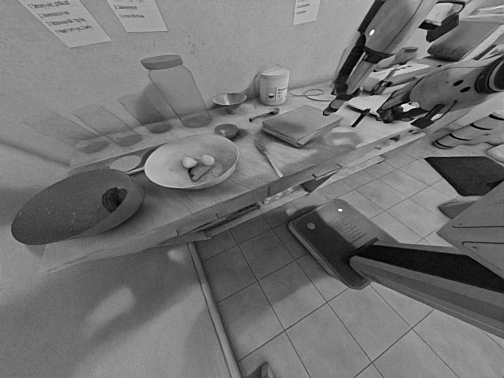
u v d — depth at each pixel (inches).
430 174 49.62
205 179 12.73
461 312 11.61
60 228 9.43
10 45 10.70
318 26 18.27
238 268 34.98
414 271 16.08
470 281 12.08
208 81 18.57
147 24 12.47
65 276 13.44
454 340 26.02
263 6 14.53
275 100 20.46
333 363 25.12
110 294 15.67
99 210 11.29
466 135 49.67
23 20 10.07
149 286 20.31
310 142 15.57
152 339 16.59
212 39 15.13
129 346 14.41
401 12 6.14
